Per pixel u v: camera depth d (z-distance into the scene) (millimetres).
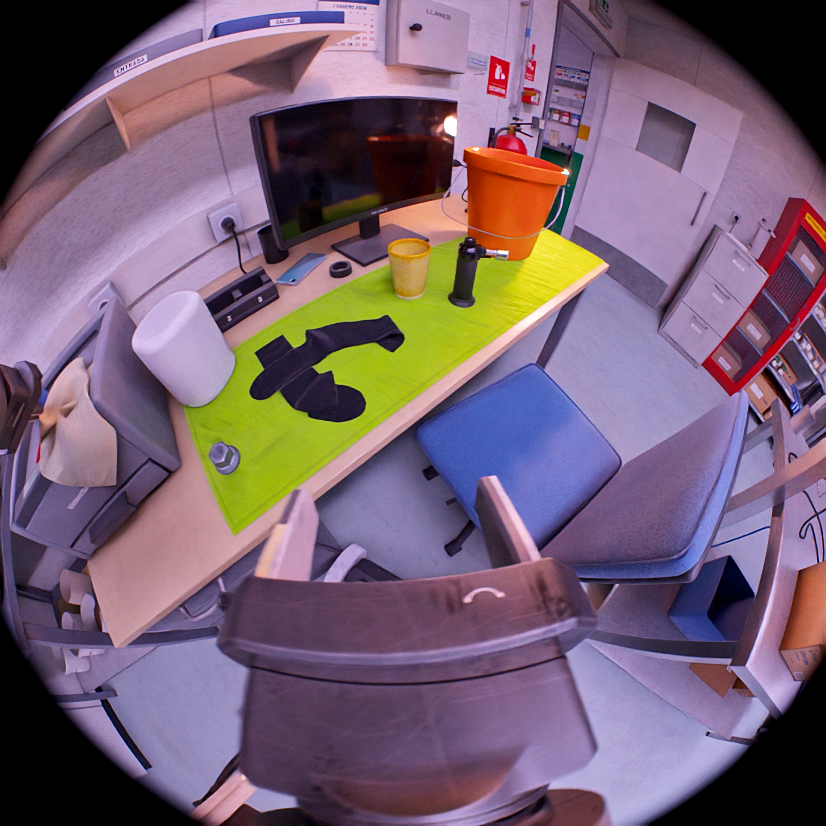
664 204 1278
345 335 501
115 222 290
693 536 186
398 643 52
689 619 494
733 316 1100
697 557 170
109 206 247
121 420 224
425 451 714
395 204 630
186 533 303
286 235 500
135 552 265
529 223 568
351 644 51
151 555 271
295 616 56
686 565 173
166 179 331
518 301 583
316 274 622
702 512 203
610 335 1663
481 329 526
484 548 991
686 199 1095
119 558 249
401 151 508
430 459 705
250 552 392
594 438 728
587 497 642
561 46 764
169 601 240
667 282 1682
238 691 576
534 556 85
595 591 875
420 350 491
